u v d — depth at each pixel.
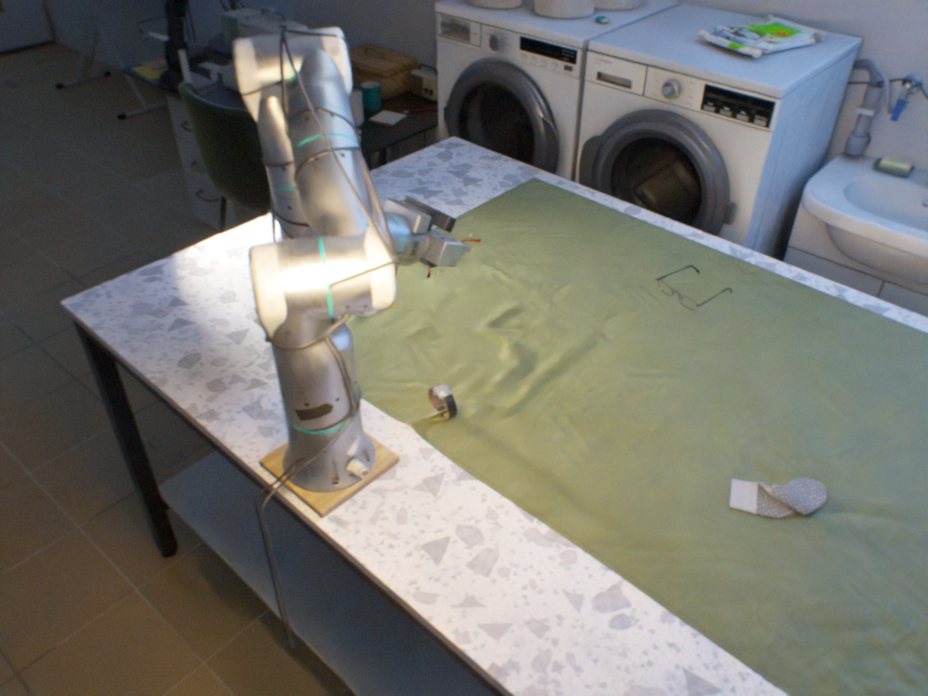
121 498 2.442
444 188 2.216
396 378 1.545
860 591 1.164
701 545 1.228
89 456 2.584
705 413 1.473
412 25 3.545
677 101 2.159
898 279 2.268
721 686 1.044
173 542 2.249
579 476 1.342
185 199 4.051
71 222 3.844
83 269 3.502
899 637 1.104
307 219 1.159
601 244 1.973
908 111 2.357
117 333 1.654
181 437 2.659
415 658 1.771
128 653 2.026
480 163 2.352
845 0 2.334
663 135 2.196
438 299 1.766
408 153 3.814
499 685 1.050
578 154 2.471
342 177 1.139
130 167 4.351
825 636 1.104
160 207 3.978
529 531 1.247
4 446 2.617
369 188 1.153
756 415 1.470
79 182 4.195
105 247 3.657
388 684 1.721
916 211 2.349
